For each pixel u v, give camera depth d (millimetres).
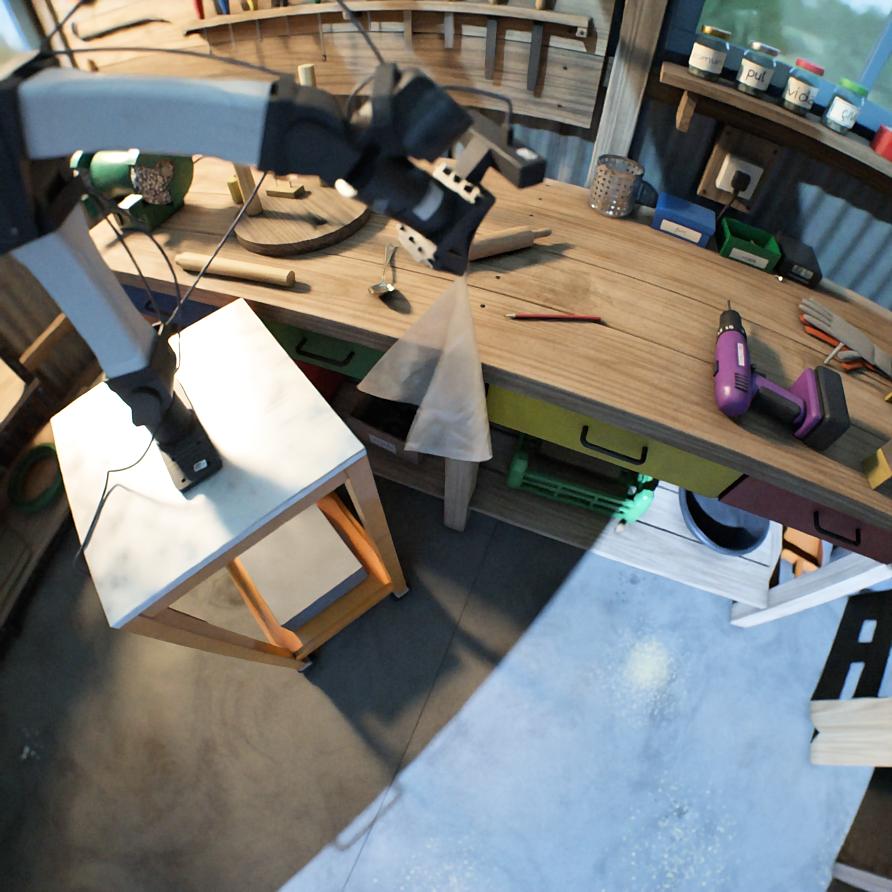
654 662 1208
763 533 1107
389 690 1178
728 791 986
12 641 1149
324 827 969
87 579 1296
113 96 205
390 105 273
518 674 1204
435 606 1307
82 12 812
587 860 919
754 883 823
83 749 1004
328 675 1194
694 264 801
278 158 278
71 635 1190
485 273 754
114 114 215
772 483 592
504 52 755
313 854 926
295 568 1040
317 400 585
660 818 967
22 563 1170
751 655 1198
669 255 811
